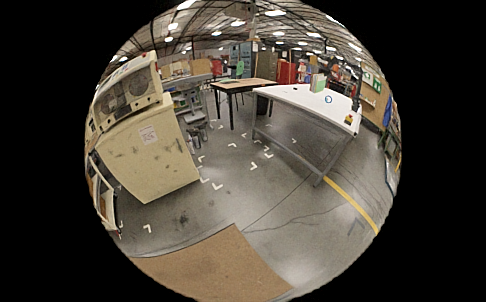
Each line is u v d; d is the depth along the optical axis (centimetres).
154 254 53.1
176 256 58.6
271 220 88.4
